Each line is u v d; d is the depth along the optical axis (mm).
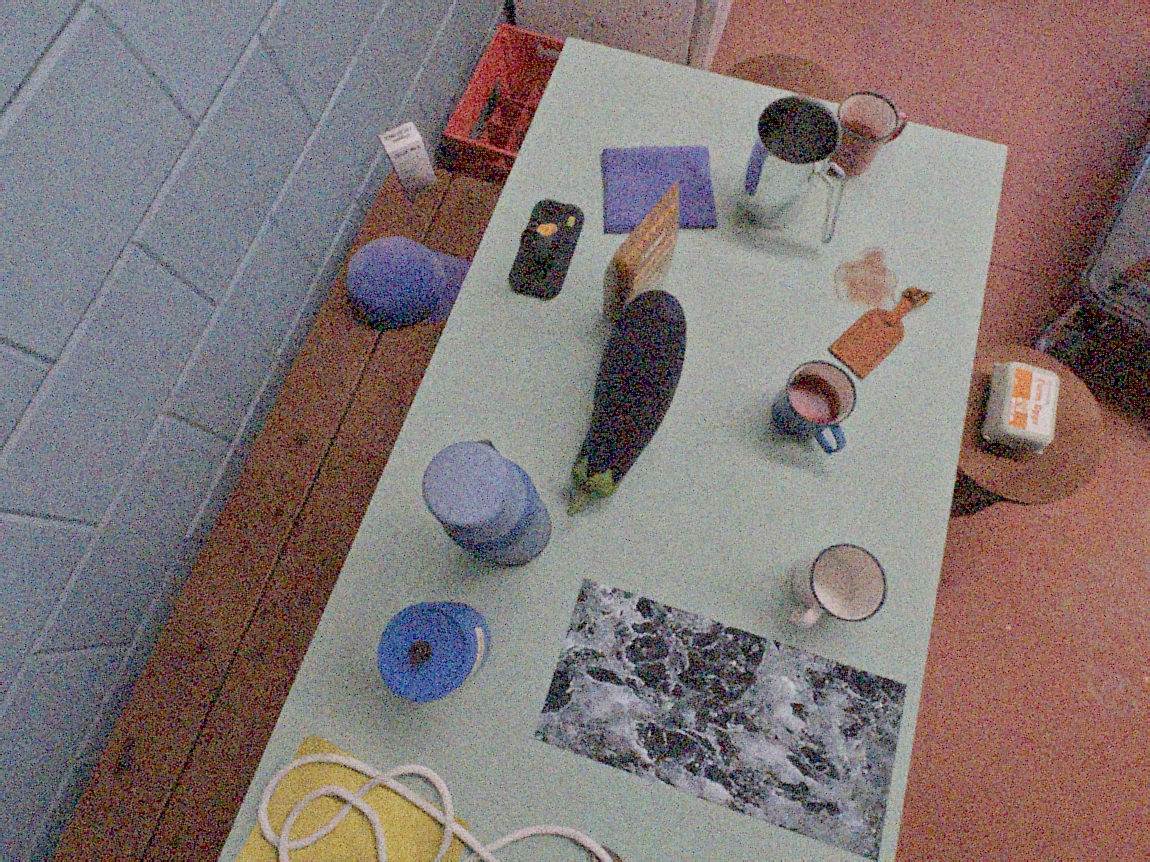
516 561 703
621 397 718
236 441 1176
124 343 870
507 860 672
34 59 657
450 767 697
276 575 1051
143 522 1006
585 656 729
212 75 879
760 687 719
